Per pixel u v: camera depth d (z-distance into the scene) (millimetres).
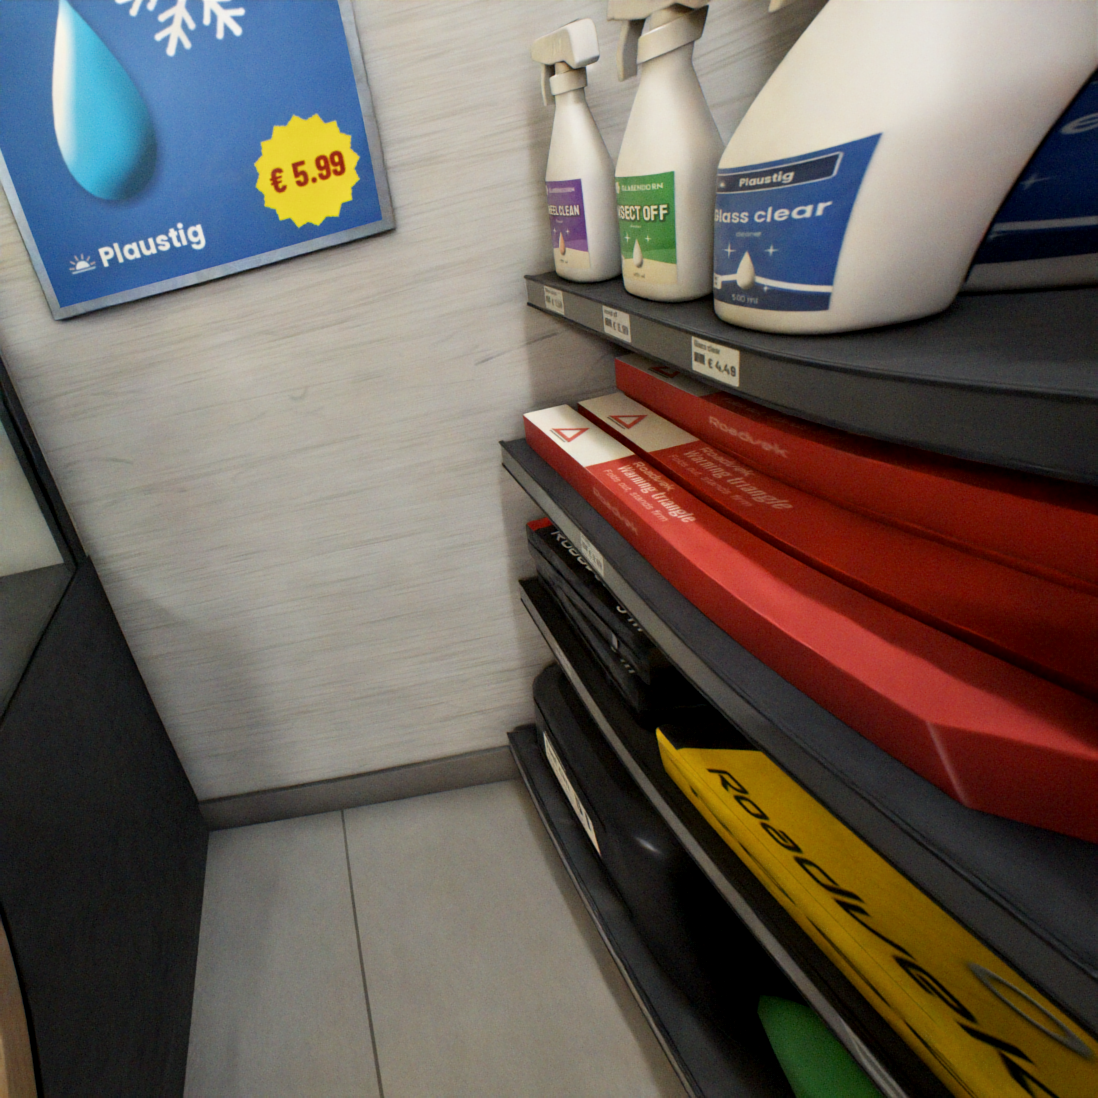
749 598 407
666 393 646
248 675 969
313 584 907
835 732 378
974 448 308
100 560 898
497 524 865
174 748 1029
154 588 914
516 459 738
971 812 358
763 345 379
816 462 487
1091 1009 338
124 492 858
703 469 549
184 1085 862
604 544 554
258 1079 842
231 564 897
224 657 957
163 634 943
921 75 330
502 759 1015
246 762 1038
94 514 871
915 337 351
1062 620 396
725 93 671
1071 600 406
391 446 826
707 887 659
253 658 957
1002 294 380
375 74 669
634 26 484
